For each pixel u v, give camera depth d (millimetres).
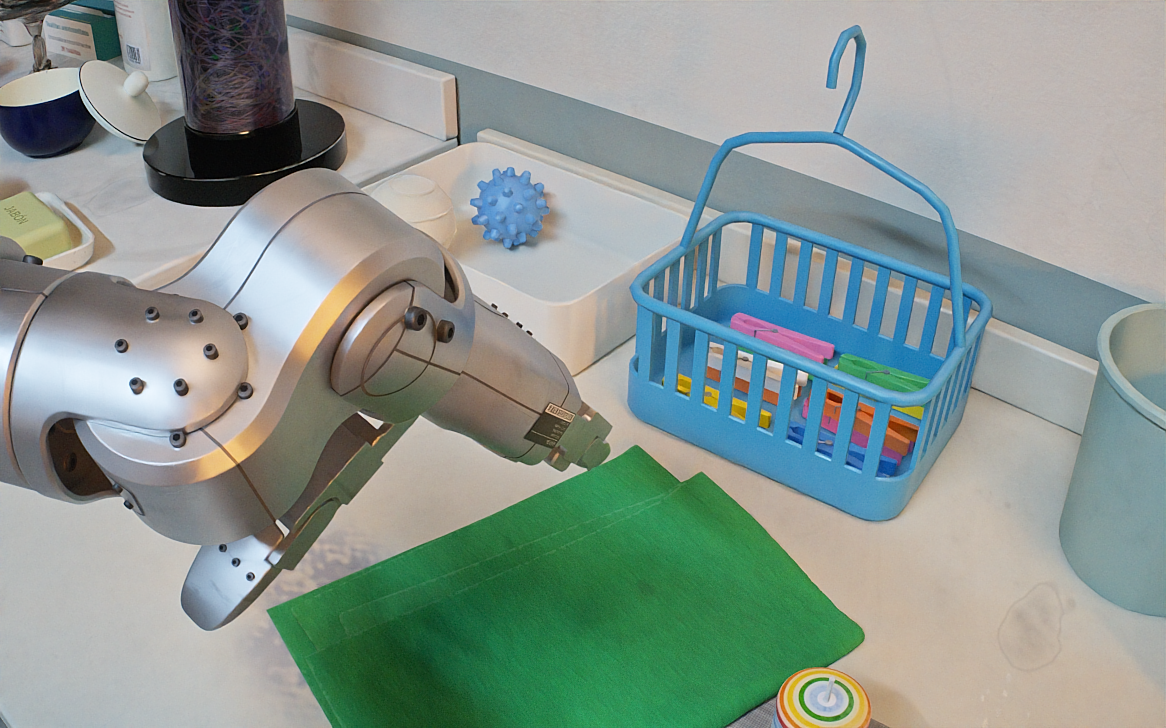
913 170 681
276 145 879
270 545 316
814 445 586
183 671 496
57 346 233
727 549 567
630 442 651
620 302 712
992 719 477
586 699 483
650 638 515
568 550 567
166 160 864
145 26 1068
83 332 234
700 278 704
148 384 230
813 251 751
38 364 231
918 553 571
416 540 578
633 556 564
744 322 725
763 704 486
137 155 939
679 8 749
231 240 256
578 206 838
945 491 614
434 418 322
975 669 503
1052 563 563
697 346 606
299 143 888
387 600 535
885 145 687
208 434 233
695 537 576
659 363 697
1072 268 633
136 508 249
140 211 842
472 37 903
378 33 984
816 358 688
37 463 236
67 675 488
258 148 868
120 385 230
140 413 229
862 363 685
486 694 486
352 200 266
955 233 549
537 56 862
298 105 963
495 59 896
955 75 632
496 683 492
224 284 253
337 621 524
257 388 240
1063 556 567
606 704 481
